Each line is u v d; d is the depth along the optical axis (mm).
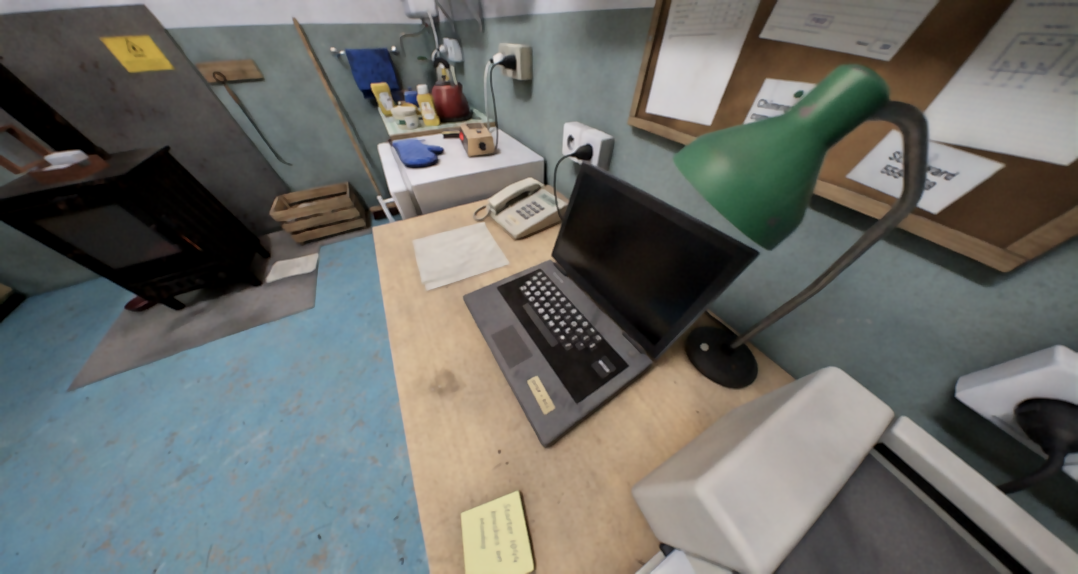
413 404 389
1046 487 238
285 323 1357
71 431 960
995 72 187
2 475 846
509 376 400
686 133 433
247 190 1680
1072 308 198
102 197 963
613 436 364
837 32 252
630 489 322
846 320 346
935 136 225
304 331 1325
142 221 1069
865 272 312
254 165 1617
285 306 1434
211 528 790
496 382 416
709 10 339
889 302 302
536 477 329
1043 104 175
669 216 349
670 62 411
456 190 806
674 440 362
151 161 1093
